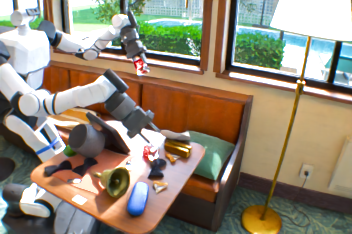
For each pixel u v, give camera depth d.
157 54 2.025
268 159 1.856
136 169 1.084
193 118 1.787
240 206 1.839
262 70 1.723
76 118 1.993
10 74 0.804
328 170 1.675
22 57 0.922
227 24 1.666
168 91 1.827
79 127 1.092
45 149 1.178
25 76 0.982
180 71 1.886
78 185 0.966
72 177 1.006
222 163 1.509
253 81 1.651
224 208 1.657
